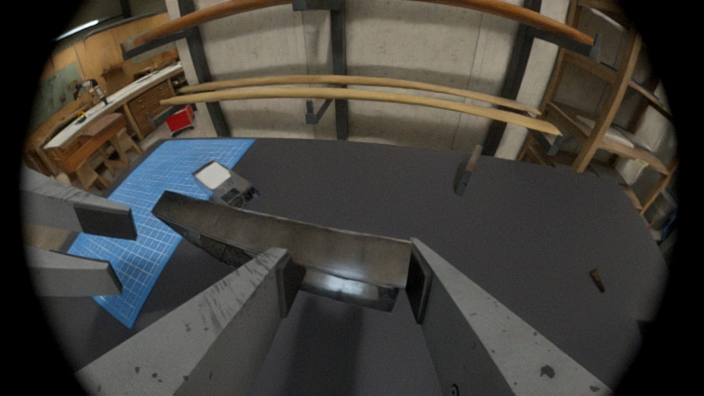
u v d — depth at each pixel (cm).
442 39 94.9
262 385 22.8
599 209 42.4
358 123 140.0
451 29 90.1
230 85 108.1
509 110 103.0
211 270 35.3
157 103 286.6
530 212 43.4
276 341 27.5
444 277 5.7
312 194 49.0
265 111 144.0
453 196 47.8
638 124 75.7
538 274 32.5
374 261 6.9
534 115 108.5
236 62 120.3
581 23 62.1
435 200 47.0
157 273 33.5
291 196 48.6
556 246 36.2
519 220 42.0
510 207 44.8
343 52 101.5
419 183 51.0
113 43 323.8
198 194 49.3
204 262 36.4
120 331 24.1
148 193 50.1
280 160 58.5
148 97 265.4
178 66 317.0
